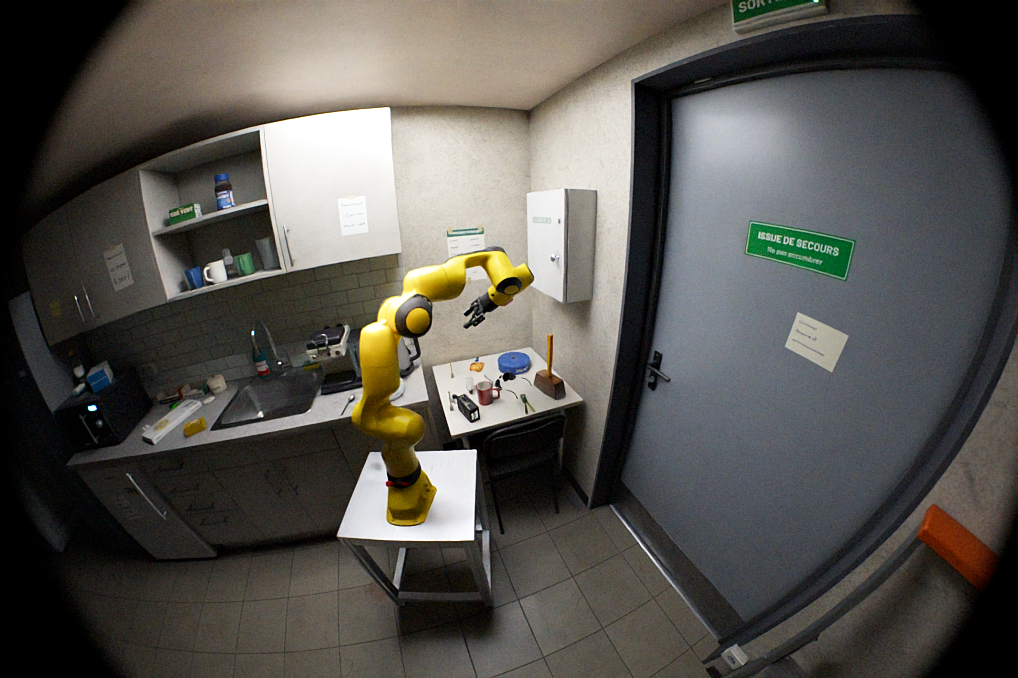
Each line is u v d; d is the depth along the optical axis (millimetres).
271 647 786
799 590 569
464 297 1720
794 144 496
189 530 962
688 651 860
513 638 1008
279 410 1372
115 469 682
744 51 426
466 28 606
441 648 953
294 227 984
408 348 1660
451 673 856
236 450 974
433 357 1796
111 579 625
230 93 591
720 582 914
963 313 234
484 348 1907
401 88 968
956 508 181
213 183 922
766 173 594
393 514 863
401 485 872
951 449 212
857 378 479
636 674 817
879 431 427
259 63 508
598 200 1082
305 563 1234
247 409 1241
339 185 994
